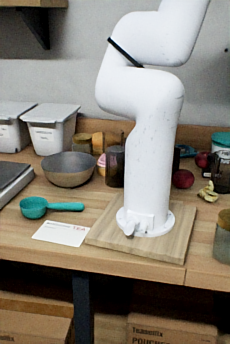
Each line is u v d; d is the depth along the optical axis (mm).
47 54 1177
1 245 690
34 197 801
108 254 662
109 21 1094
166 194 677
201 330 1141
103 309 1447
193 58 1090
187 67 1105
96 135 1151
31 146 1192
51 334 1120
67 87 1212
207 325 1159
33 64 1201
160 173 643
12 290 1296
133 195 672
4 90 1264
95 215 789
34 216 755
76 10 1099
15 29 1163
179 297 1272
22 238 706
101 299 1497
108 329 1355
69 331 1163
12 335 1133
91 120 1223
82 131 1247
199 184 938
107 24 1098
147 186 651
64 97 1230
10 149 1120
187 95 1142
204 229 742
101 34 1115
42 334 1120
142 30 605
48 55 1178
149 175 641
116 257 654
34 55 1187
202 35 1058
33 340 1128
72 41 1142
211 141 1169
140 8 1060
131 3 1059
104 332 1342
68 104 1181
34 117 1034
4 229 734
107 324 1377
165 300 1257
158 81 574
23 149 1165
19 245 685
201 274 623
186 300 1259
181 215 759
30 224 753
